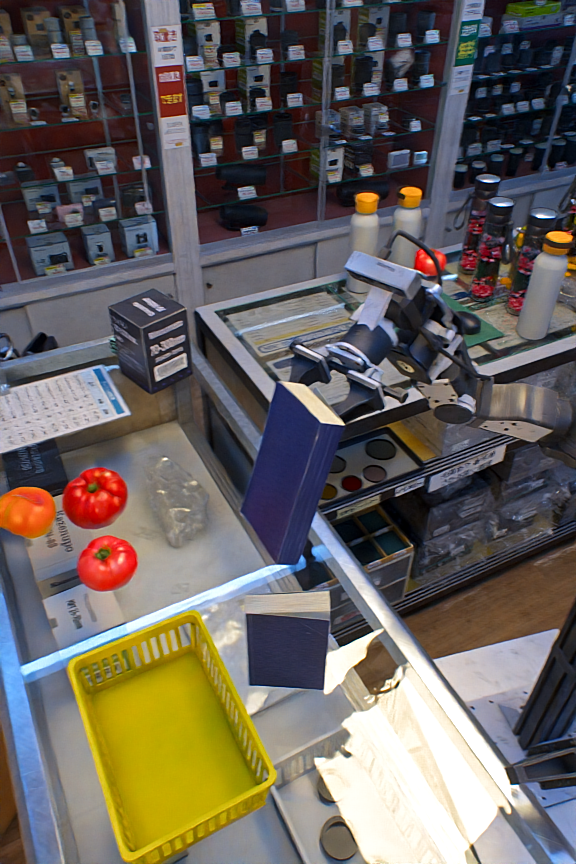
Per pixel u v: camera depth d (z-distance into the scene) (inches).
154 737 36.15
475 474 81.53
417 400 58.84
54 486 59.67
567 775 29.28
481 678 58.10
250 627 34.79
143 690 38.15
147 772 34.80
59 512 56.72
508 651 60.09
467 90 121.90
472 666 58.94
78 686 35.00
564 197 76.06
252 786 34.31
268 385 60.25
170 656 39.33
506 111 132.41
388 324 32.42
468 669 58.72
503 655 59.78
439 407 38.12
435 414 38.95
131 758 35.33
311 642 35.25
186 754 35.48
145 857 31.95
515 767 29.64
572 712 49.11
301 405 28.51
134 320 55.50
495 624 83.79
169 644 38.76
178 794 34.01
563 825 49.58
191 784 34.37
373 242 69.44
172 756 35.41
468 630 83.09
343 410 30.12
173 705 37.49
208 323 68.18
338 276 76.01
